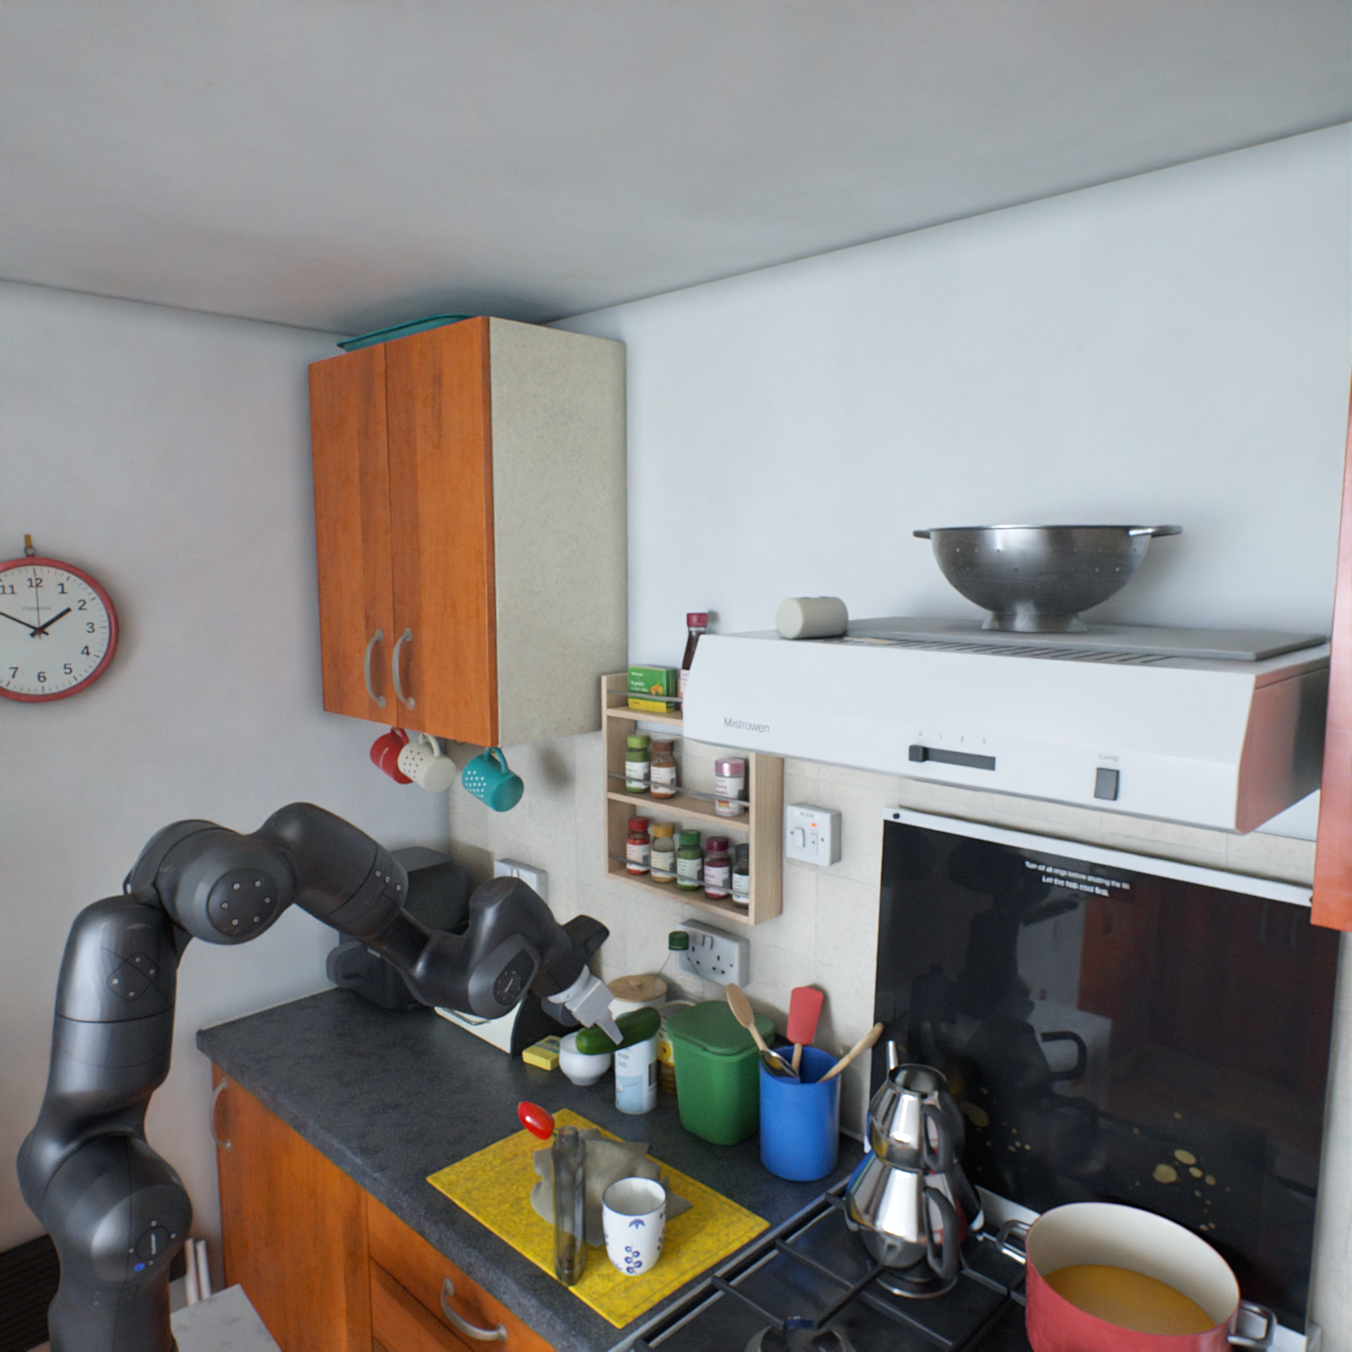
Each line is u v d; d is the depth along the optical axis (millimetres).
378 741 2202
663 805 1816
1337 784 885
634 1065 1734
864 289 1537
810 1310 1311
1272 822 1214
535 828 2208
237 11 874
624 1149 1564
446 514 1788
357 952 2129
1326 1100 1193
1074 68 980
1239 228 1185
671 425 1837
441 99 1043
